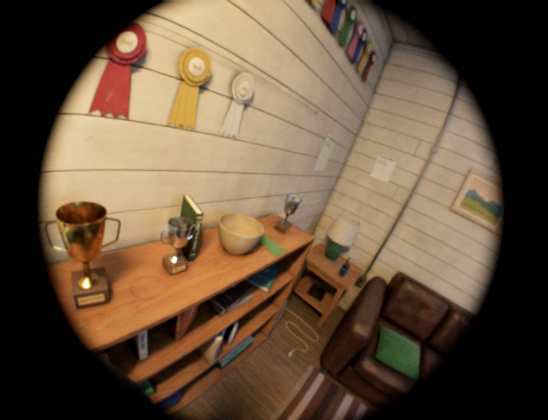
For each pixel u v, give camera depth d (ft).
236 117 2.475
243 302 3.122
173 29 1.513
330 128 4.592
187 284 1.955
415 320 4.660
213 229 3.025
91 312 1.337
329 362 4.198
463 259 4.762
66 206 1.201
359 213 6.367
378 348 3.953
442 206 4.993
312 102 3.581
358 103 5.158
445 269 5.056
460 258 4.809
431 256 5.258
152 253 2.170
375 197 6.031
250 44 2.137
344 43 3.346
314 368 4.673
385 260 6.031
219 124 2.372
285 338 5.289
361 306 4.450
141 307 1.560
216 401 3.430
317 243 7.359
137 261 1.989
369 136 5.922
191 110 2.008
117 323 1.359
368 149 5.988
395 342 4.005
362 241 6.399
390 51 5.193
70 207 1.234
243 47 2.095
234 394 3.662
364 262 6.425
